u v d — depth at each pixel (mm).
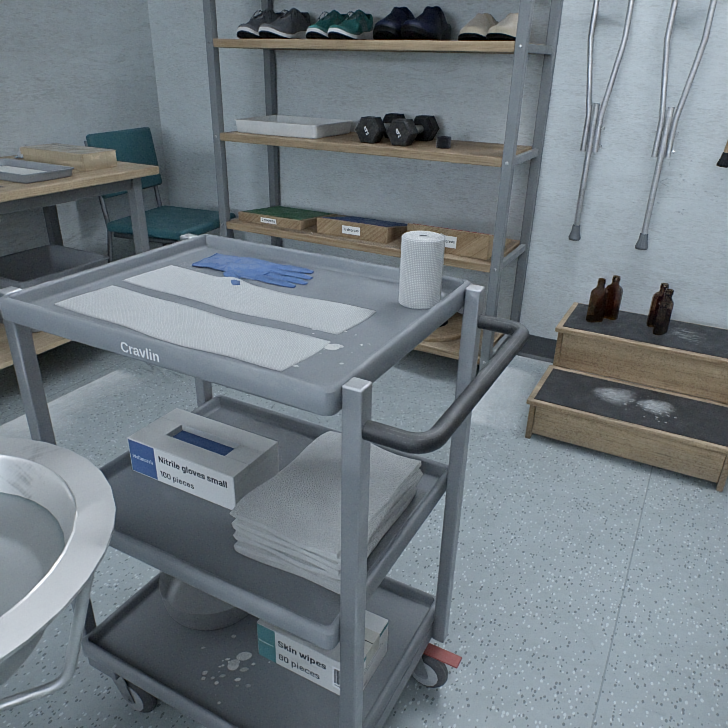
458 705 1251
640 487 1911
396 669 1100
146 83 3101
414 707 1246
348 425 664
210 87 2513
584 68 2239
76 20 2709
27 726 1193
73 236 2933
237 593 845
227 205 2718
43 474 662
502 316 2735
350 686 831
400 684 1119
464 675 1313
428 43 2056
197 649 1155
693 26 2048
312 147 2398
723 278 2276
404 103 2594
